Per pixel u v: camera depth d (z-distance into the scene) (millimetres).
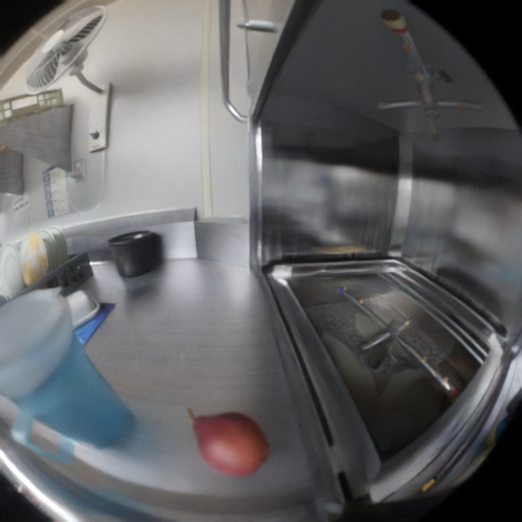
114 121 487
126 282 504
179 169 608
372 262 528
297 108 381
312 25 93
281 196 491
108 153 544
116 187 608
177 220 634
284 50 122
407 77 117
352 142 419
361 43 95
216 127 550
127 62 358
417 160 367
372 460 80
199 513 55
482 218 162
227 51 219
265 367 241
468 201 203
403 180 449
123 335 294
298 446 126
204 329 324
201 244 651
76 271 466
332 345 463
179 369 237
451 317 285
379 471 63
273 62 153
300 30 79
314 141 424
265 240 543
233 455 90
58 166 461
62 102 333
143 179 609
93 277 538
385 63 116
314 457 126
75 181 560
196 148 580
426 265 412
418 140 327
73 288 441
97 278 531
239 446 96
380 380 314
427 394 211
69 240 612
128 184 610
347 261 587
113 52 305
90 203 619
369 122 382
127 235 603
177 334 310
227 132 561
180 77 441
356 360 394
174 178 620
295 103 374
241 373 233
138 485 71
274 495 75
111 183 599
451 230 291
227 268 589
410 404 215
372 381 318
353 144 421
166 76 431
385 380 308
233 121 543
